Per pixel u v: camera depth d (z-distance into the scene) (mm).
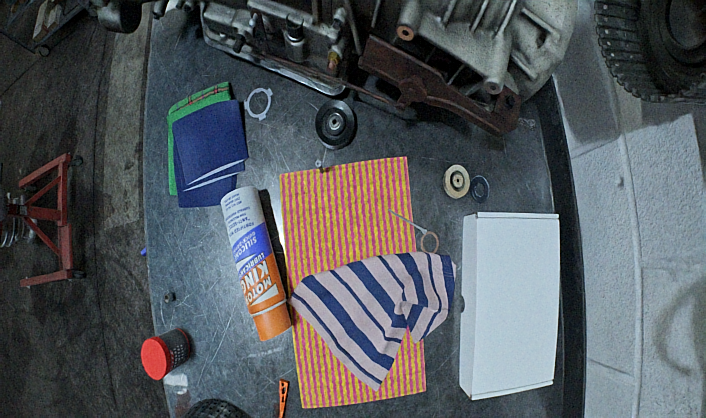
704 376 194
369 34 444
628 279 359
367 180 561
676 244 257
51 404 1391
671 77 215
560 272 551
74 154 1492
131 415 1401
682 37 194
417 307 543
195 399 542
